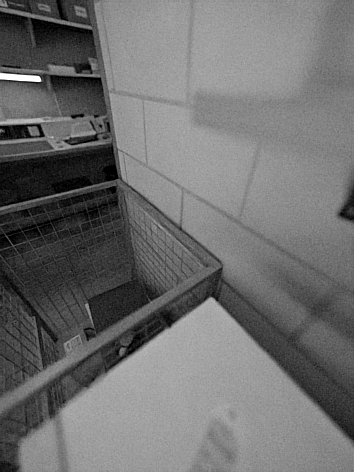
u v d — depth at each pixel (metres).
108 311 0.912
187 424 0.255
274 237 0.358
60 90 1.990
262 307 0.451
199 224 0.537
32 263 1.774
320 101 0.083
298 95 0.089
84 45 1.938
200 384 0.287
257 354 0.321
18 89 1.824
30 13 1.515
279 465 0.235
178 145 0.488
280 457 0.239
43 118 1.917
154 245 0.866
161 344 0.328
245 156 0.348
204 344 0.330
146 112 0.551
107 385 0.283
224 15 0.297
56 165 2.298
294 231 0.323
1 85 1.757
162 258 0.844
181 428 0.252
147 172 0.678
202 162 0.441
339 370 0.352
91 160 2.506
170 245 0.732
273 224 0.350
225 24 0.300
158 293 1.006
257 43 0.274
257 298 0.454
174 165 0.532
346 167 0.084
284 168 0.301
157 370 0.299
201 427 0.254
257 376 0.297
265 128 0.105
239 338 0.339
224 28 0.303
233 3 0.283
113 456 0.235
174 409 0.265
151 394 0.277
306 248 0.317
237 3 0.279
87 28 1.721
